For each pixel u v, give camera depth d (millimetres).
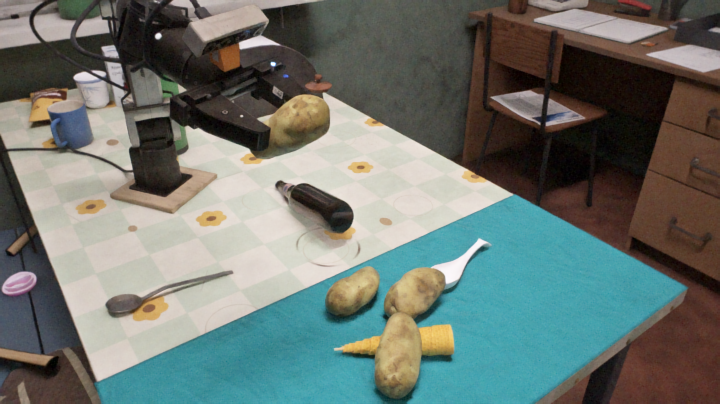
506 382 708
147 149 1048
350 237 981
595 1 2619
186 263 918
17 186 1690
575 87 2793
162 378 713
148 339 772
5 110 1479
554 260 923
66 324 1235
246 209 1060
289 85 611
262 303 835
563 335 778
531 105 2293
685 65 1799
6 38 1375
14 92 1579
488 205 1072
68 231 997
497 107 2277
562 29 2186
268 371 723
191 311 820
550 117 2182
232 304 833
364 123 1406
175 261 922
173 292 856
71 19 1479
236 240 973
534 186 2618
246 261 923
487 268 905
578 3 2463
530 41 1976
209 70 583
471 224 1015
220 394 692
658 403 1573
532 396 689
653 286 867
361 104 2359
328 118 548
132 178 1163
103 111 1473
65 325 1233
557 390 708
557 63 1913
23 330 1219
